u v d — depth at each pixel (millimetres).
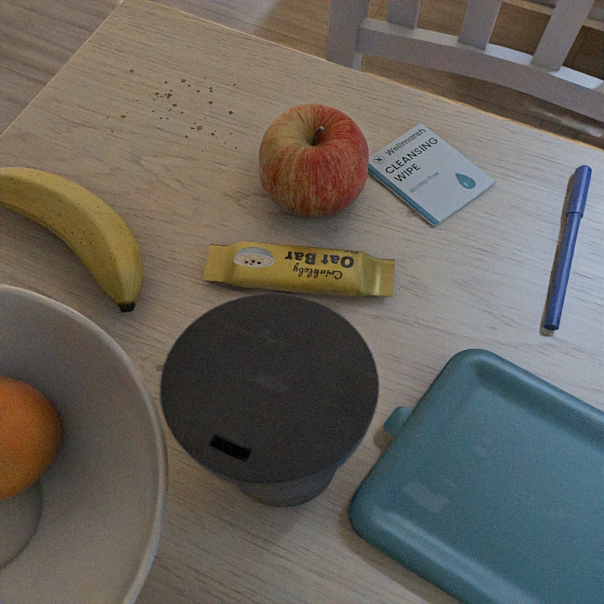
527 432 417
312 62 560
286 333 279
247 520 407
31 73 1527
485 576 383
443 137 526
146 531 342
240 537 403
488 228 491
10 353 409
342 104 541
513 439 416
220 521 407
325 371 271
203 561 397
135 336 459
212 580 393
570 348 451
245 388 269
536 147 521
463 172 507
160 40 572
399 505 400
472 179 504
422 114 536
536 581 382
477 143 523
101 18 1596
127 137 530
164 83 553
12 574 379
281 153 441
